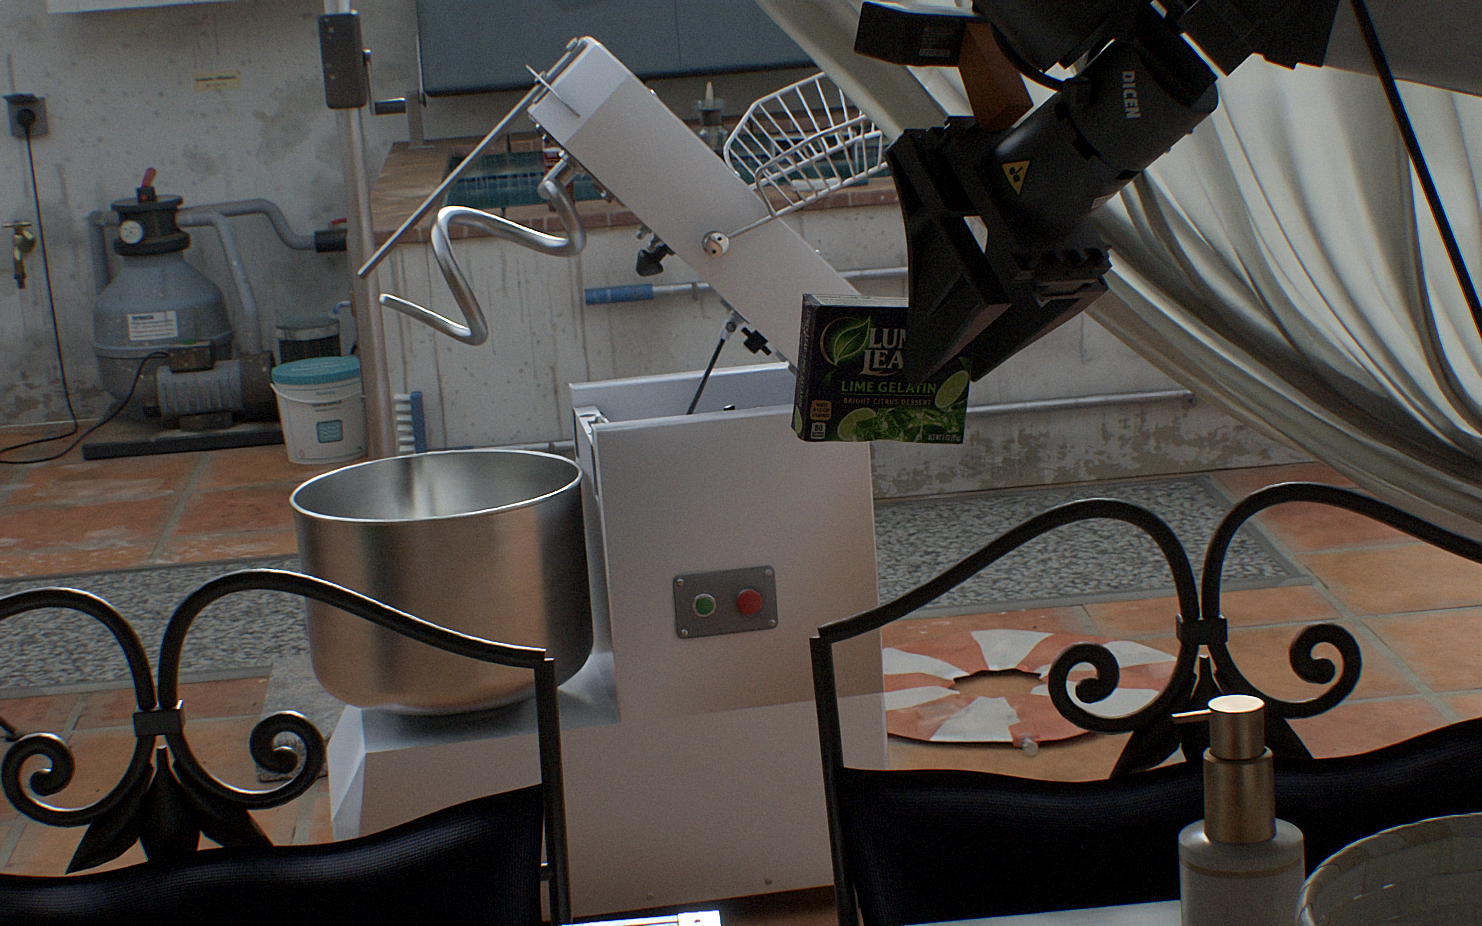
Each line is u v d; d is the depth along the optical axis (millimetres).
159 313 6708
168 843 1703
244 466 6451
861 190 5578
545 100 3455
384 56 6941
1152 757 1733
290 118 6960
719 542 3520
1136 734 1732
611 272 5590
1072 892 1648
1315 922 1250
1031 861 1646
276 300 7061
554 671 1716
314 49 6926
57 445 6822
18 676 4940
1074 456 5741
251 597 5336
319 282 7058
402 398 5583
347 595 1703
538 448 5623
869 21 1420
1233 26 1337
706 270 3487
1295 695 4367
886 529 5489
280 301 7062
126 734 4596
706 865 3612
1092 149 1398
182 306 6726
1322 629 1729
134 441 6624
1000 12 1373
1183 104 1364
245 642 5045
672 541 3510
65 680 4896
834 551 3545
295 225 7021
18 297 7016
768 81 7019
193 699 4753
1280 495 1725
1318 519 5354
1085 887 1648
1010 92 1439
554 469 3712
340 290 7066
